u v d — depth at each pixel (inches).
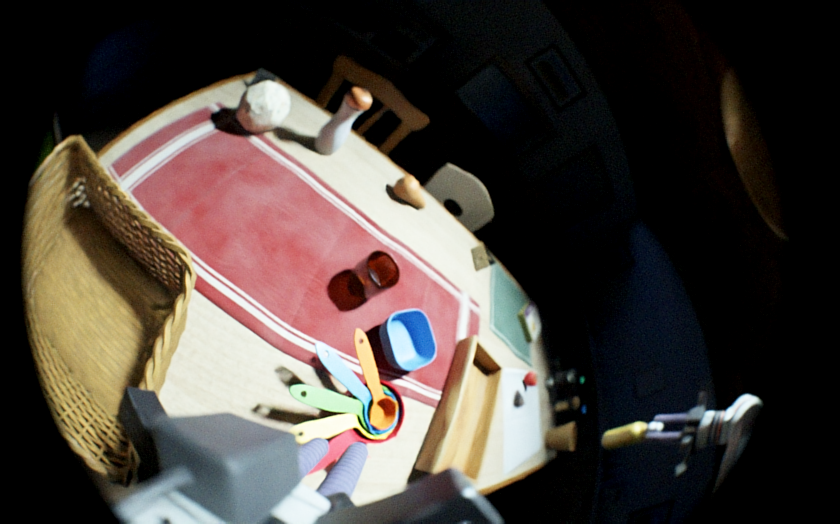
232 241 10.28
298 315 11.56
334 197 17.14
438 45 63.94
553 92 67.18
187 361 6.34
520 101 80.27
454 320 20.96
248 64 51.49
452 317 20.95
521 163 99.59
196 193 9.22
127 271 4.90
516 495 51.26
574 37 41.11
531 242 137.83
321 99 25.82
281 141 15.44
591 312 85.47
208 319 7.96
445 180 32.49
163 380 4.64
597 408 56.43
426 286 20.25
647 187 71.90
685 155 27.96
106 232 3.96
